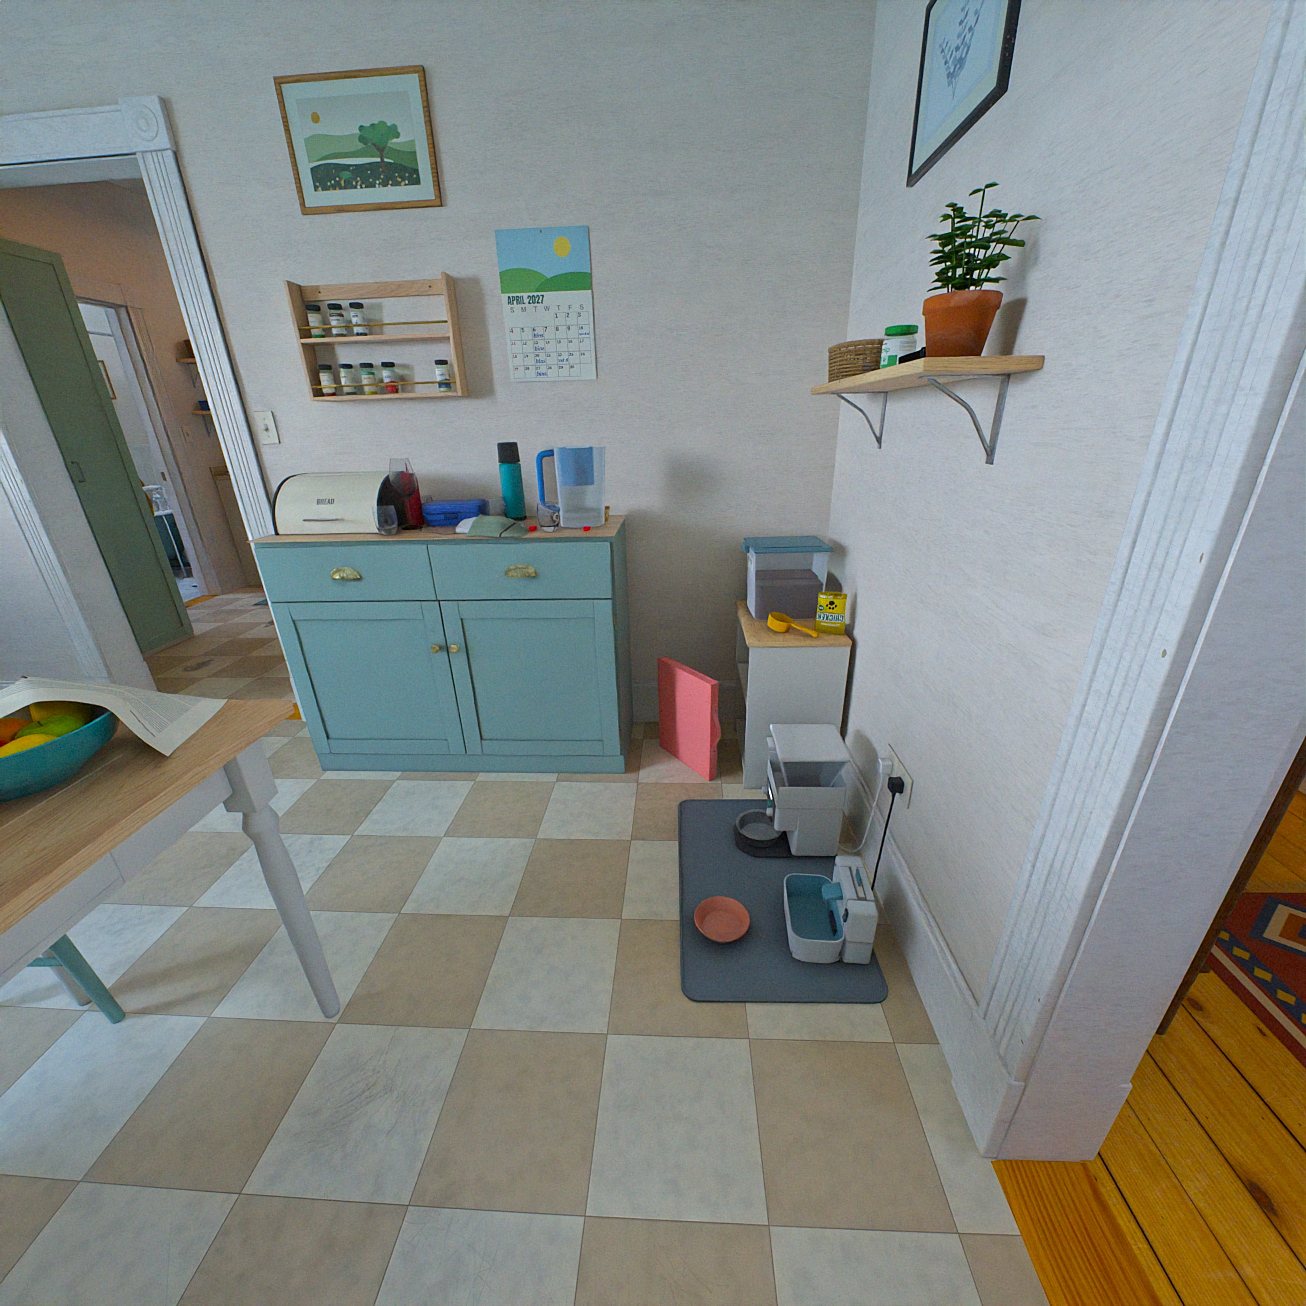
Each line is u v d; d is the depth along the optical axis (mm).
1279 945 1317
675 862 1639
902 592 1380
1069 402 777
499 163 1694
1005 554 937
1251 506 526
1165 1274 817
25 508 2177
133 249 3758
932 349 915
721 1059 1127
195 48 1617
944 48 1106
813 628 1826
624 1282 831
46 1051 1163
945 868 1156
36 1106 1065
